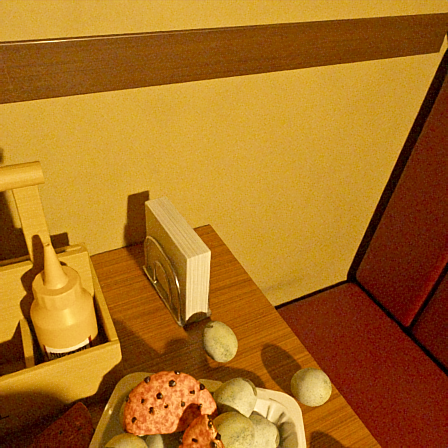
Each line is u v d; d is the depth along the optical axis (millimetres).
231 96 626
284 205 820
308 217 875
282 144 727
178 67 555
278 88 657
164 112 591
